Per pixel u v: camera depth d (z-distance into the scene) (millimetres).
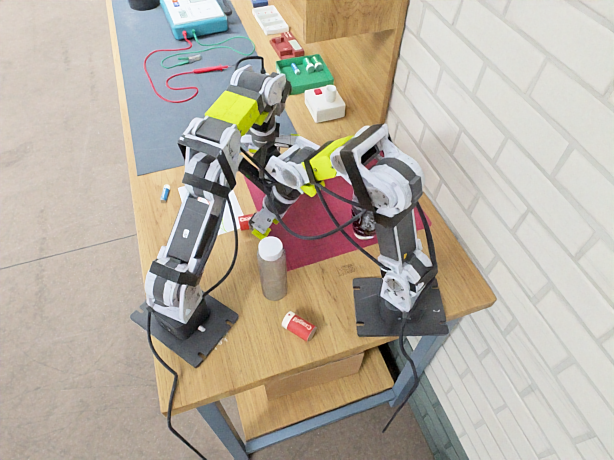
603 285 634
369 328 834
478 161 840
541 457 900
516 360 892
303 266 928
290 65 1382
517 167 741
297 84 1324
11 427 1558
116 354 1725
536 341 813
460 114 858
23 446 1521
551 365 790
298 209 1023
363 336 831
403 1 912
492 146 791
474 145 843
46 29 3232
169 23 1485
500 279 870
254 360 804
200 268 738
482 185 848
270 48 1453
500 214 819
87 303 1860
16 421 1570
